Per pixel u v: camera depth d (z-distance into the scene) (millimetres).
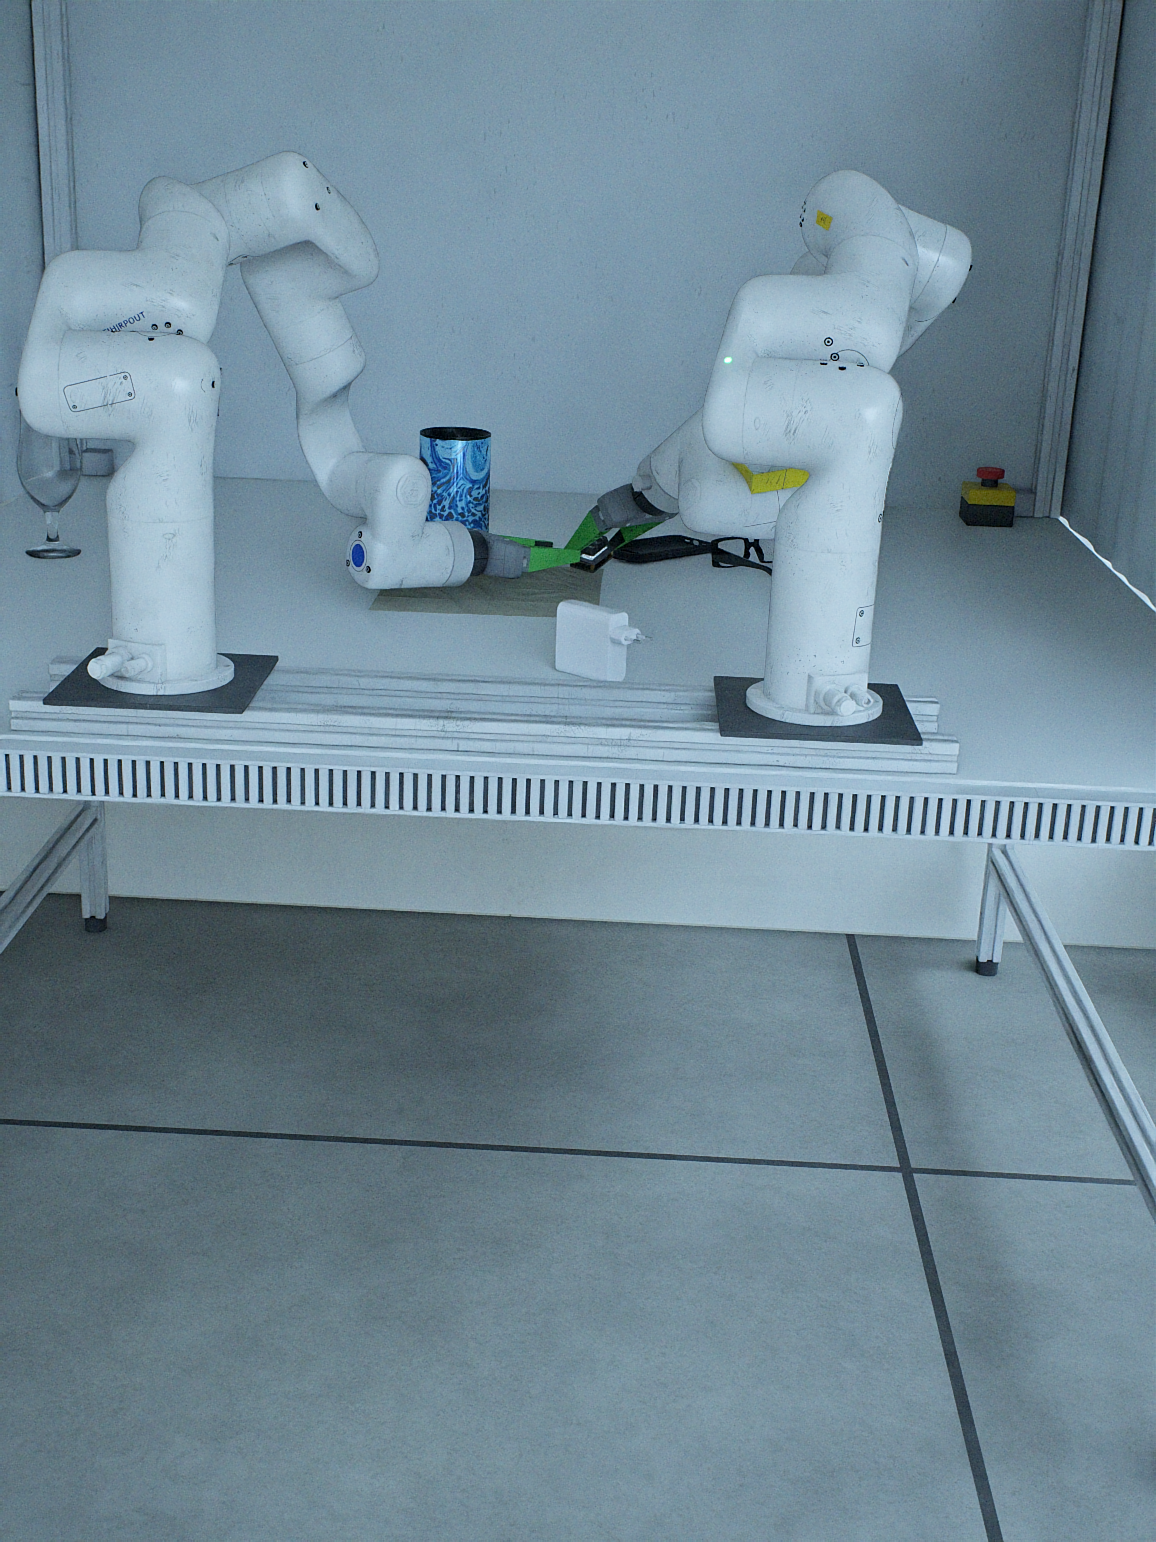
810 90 2760
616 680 1963
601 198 2818
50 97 2765
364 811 1710
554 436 2931
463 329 2883
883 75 2753
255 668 1836
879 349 1721
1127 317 2573
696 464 2120
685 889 3268
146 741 1730
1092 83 2704
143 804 3258
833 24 2731
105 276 1732
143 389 1667
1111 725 1892
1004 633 2224
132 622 1739
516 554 2214
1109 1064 2385
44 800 3262
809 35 2737
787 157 2791
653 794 1700
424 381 2911
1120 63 2695
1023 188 2797
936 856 3231
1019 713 1919
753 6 2729
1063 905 3251
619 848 3249
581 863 3261
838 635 1719
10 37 2652
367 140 2801
